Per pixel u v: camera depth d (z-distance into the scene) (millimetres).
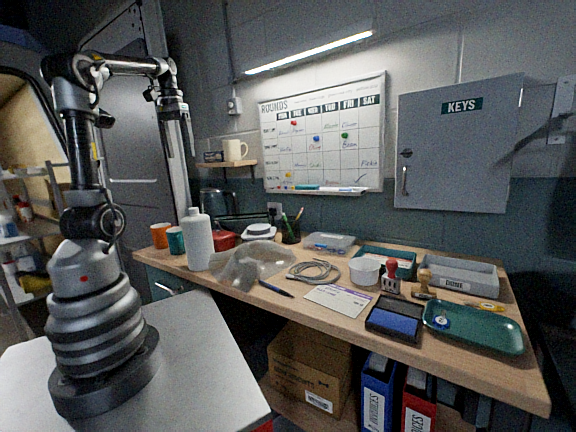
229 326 900
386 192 892
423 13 718
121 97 1319
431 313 519
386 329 472
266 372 1111
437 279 619
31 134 2155
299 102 988
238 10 1067
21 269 1964
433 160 721
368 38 812
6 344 1828
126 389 421
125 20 1151
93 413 399
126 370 431
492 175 654
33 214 2303
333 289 641
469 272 668
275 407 955
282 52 876
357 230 989
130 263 1733
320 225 1081
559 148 629
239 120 1205
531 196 678
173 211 1279
